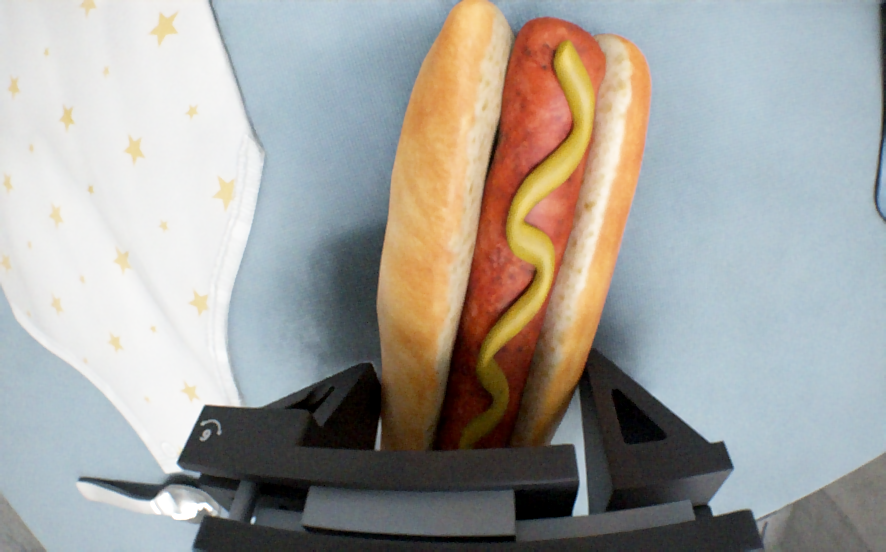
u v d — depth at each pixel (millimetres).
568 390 108
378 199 136
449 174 85
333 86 125
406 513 66
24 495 231
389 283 104
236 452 77
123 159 134
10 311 166
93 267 149
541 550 55
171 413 171
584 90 75
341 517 67
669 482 81
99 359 165
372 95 125
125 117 128
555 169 80
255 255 145
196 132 130
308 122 129
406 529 64
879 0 96
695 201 129
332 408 98
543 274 89
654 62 116
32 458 209
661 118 121
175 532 208
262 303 150
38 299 159
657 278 138
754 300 138
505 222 90
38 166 136
